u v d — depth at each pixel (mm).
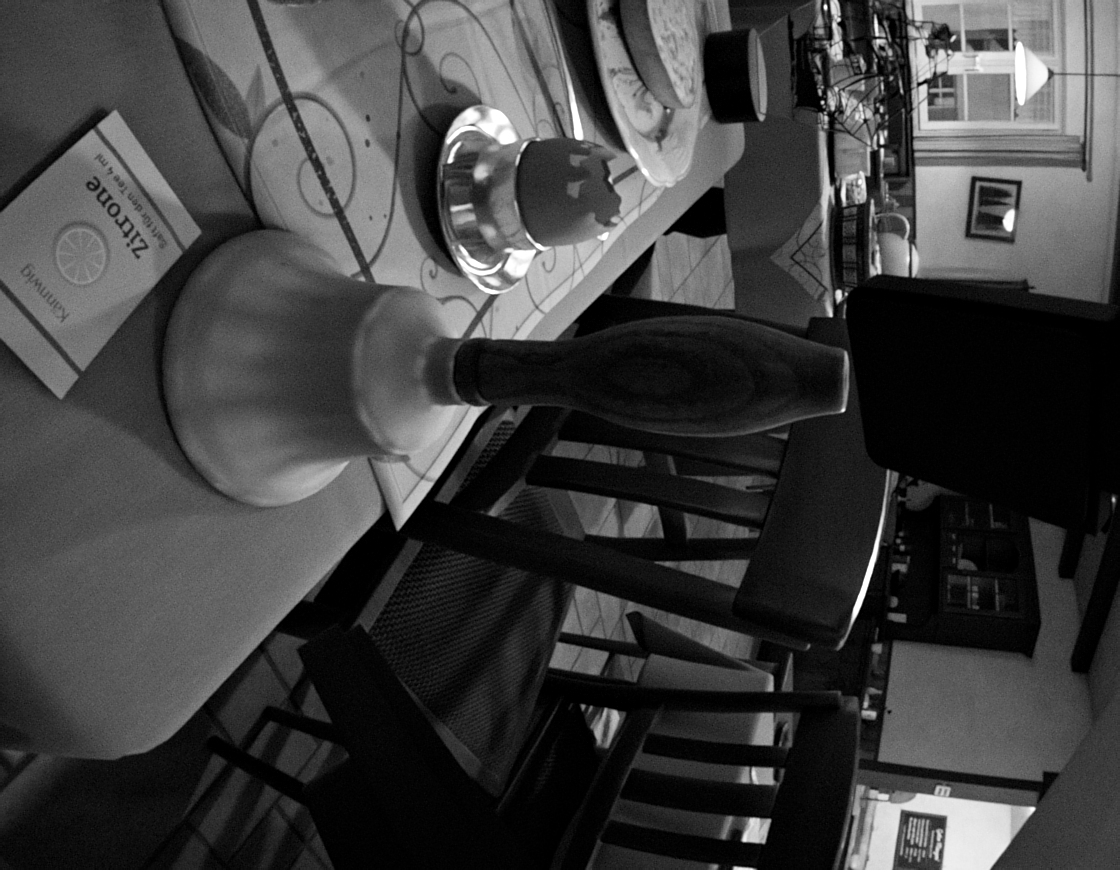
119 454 168
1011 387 87
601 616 2475
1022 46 3762
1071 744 4370
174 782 983
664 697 1059
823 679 4929
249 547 209
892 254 1962
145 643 176
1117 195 4571
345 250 236
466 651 835
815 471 595
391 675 66
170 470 183
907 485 4529
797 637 462
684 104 460
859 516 551
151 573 178
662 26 417
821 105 604
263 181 202
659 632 1229
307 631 695
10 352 140
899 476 6770
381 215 251
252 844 1120
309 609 705
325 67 218
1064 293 5262
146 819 933
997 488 96
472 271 303
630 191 461
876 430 112
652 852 828
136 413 172
